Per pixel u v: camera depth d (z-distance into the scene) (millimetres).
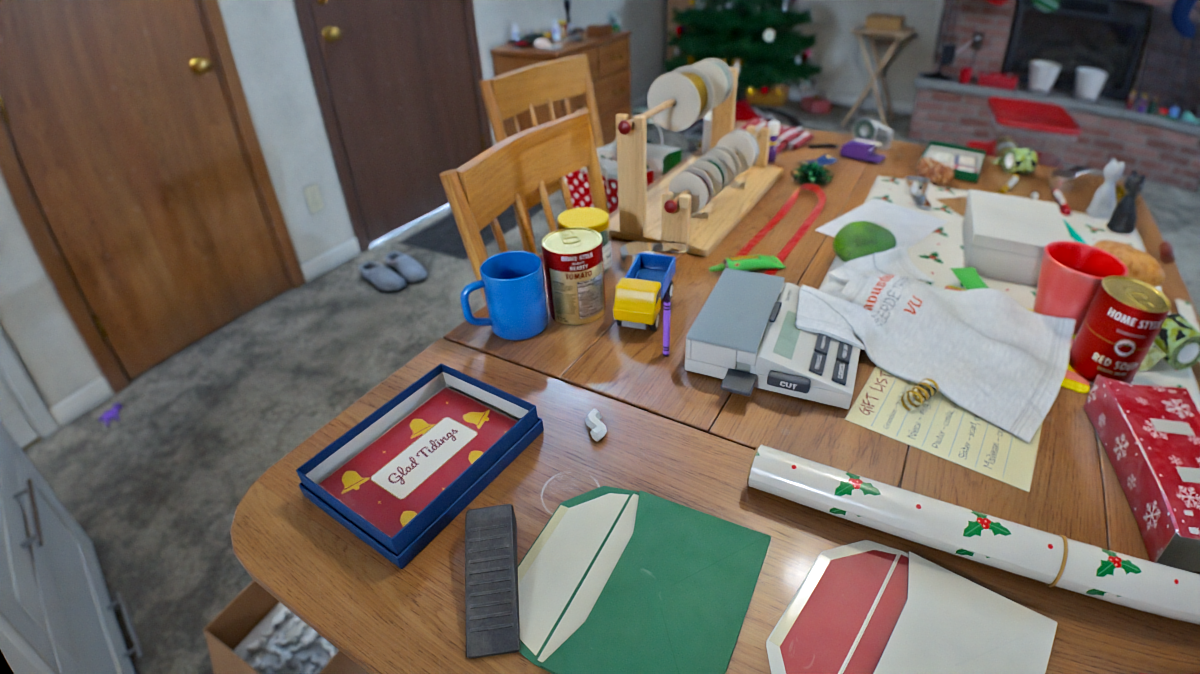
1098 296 637
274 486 586
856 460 586
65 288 1701
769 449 551
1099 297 634
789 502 547
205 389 1927
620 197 984
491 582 472
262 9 2042
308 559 513
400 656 439
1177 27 2760
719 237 989
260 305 2380
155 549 1384
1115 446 550
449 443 614
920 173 1210
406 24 2629
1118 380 640
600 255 777
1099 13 3158
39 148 1540
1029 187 1171
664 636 442
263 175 2225
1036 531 455
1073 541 443
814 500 519
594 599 474
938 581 463
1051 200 1114
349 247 2681
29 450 1678
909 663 410
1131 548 471
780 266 912
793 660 424
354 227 2672
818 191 1156
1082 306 703
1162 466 483
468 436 622
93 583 1202
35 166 1544
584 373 720
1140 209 1076
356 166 2610
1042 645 408
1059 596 444
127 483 1571
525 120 3261
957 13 3578
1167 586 396
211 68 1894
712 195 1023
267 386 1932
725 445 611
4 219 1498
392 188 2821
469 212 869
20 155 1495
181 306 2078
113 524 1446
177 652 1158
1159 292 619
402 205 2902
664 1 4659
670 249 907
